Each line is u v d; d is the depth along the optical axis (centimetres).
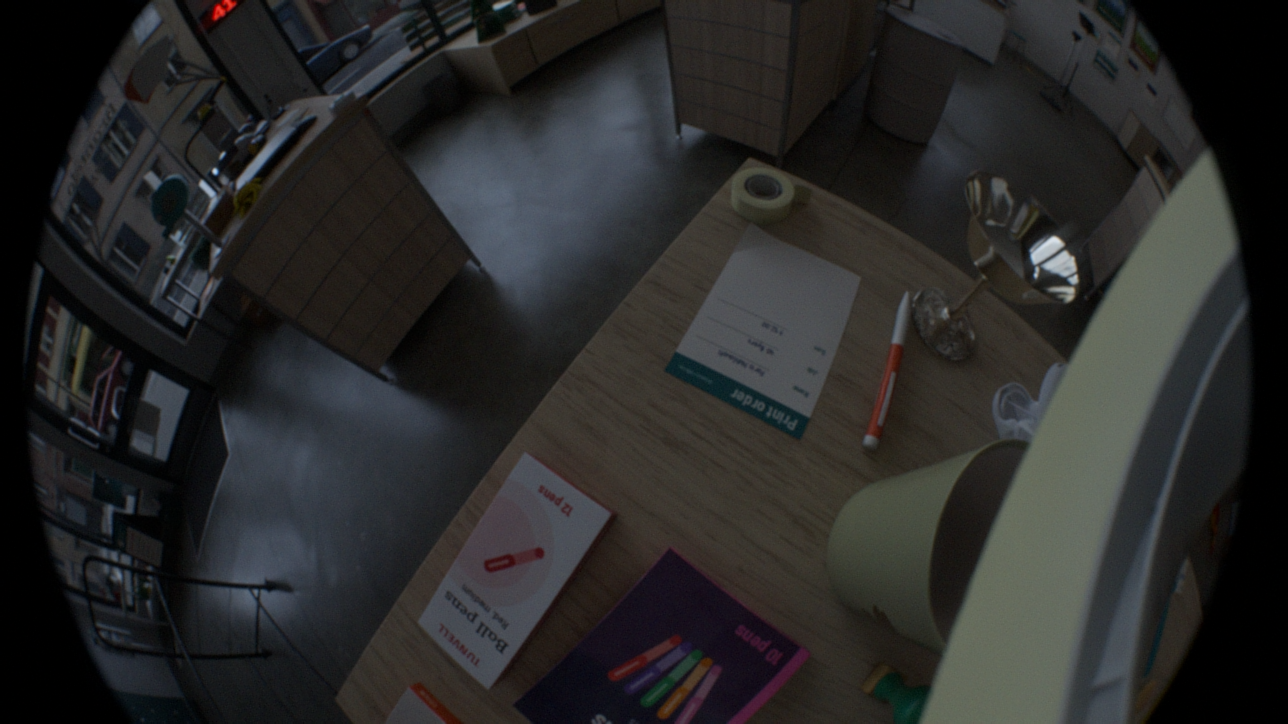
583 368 28.2
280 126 101.1
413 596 23.4
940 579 17.9
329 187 81.7
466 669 19.1
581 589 22.5
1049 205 132.1
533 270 153.9
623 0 225.6
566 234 158.6
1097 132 164.9
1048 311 111.6
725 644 18.8
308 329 99.1
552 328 142.1
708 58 120.9
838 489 22.5
